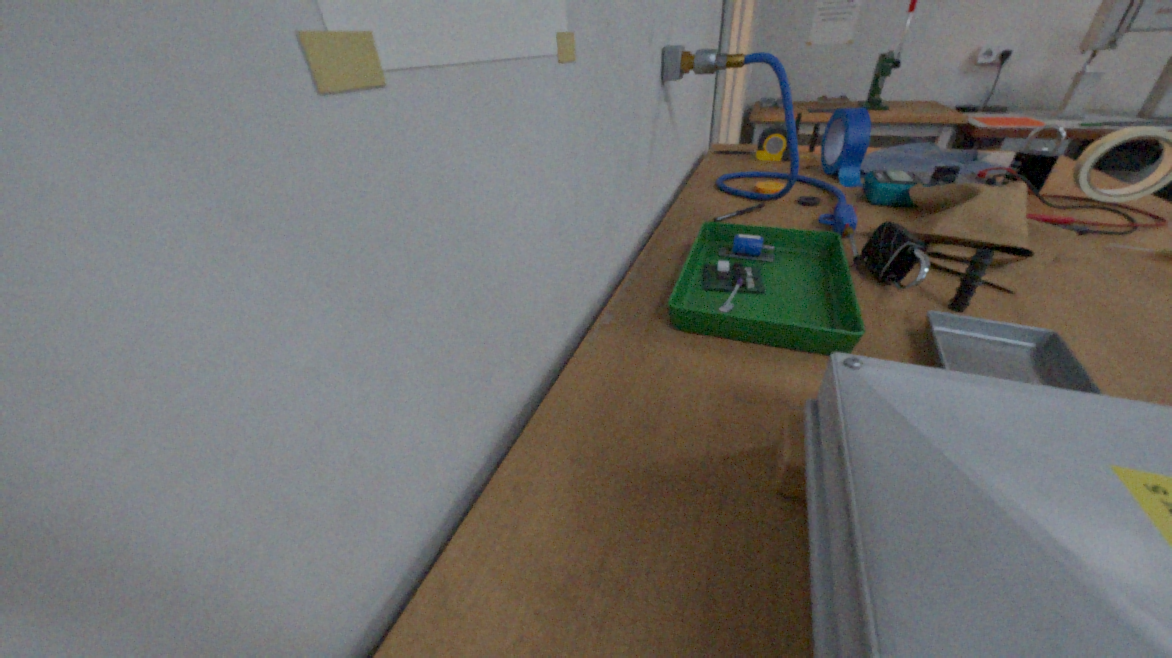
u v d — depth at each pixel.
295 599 0.172
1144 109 1.806
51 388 0.101
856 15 2.166
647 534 0.233
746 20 1.824
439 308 0.226
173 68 0.112
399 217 0.191
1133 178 2.133
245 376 0.141
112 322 0.109
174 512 0.128
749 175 0.802
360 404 0.187
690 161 0.920
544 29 0.278
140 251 0.112
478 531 0.239
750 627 0.194
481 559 0.226
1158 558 0.139
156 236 0.114
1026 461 0.172
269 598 0.162
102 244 0.105
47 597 0.106
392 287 0.194
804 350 0.357
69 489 0.106
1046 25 1.961
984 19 2.019
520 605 0.206
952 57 2.126
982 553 0.143
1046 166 0.641
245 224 0.134
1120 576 0.135
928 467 0.171
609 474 0.266
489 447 0.300
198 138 0.119
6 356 0.094
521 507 0.250
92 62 0.098
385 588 0.222
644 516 0.242
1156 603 0.128
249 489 0.148
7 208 0.091
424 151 0.199
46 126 0.094
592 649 0.190
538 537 0.234
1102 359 0.337
